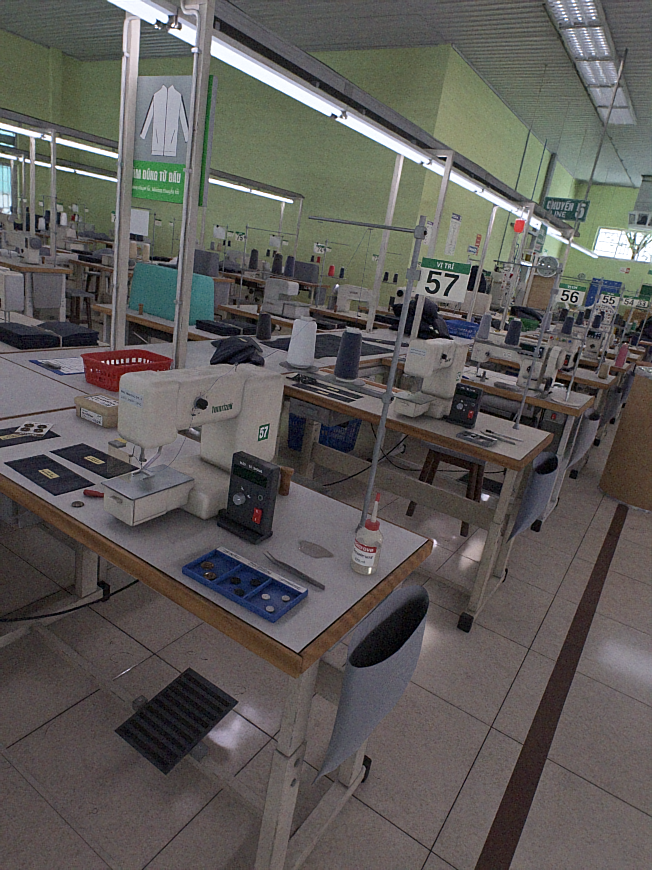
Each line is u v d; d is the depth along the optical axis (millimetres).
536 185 15270
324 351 3433
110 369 1978
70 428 1618
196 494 1222
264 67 2511
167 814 1361
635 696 2028
